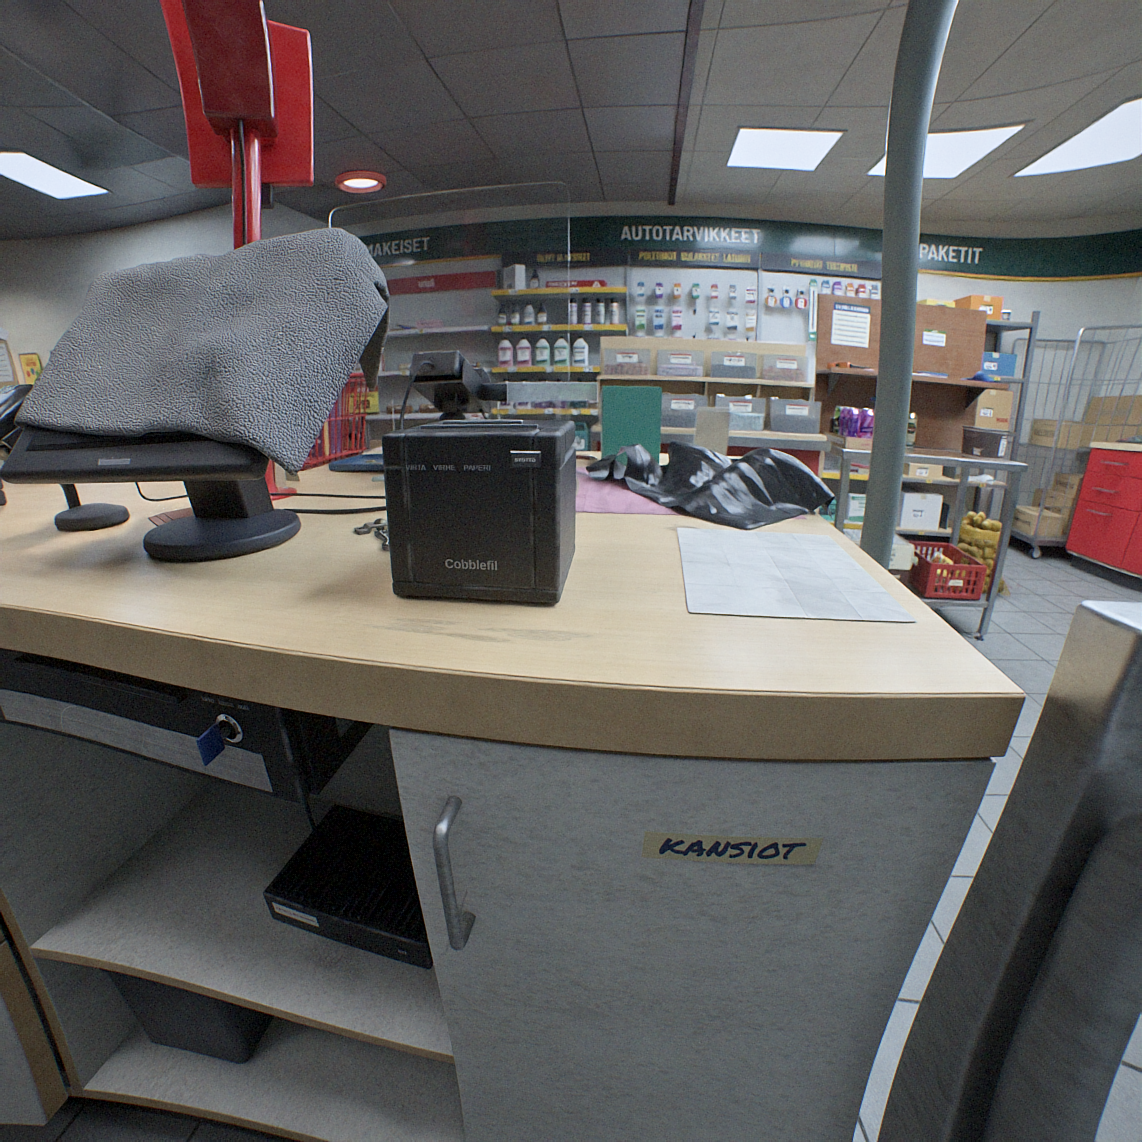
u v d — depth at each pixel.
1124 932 0.217
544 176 3.387
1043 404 3.734
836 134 2.439
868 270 3.667
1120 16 1.804
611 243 4.001
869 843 0.302
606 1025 0.398
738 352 2.494
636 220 3.918
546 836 0.337
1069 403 3.693
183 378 0.412
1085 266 3.408
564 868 0.344
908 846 0.299
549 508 0.376
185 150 2.511
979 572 2.213
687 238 3.897
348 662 0.320
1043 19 1.749
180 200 4.113
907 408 0.585
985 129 2.291
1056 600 2.702
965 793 0.282
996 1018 0.274
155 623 0.354
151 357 0.448
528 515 0.379
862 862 0.307
